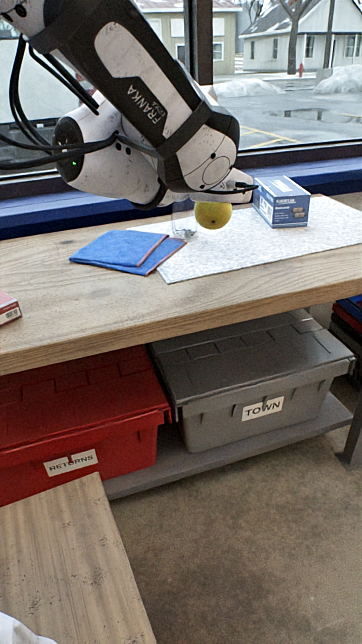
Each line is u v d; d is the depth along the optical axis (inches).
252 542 40.58
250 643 33.25
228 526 42.12
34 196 43.19
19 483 37.15
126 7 10.55
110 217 43.67
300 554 39.32
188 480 47.02
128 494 41.27
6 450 32.86
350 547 39.62
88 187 18.34
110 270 31.80
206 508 43.96
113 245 35.14
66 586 18.75
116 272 31.46
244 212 41.82
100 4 10.17
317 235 35.84
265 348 42.53
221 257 32.64
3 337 24.55
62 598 18.31
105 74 11.62
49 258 34.30
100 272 31.58
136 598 18.22
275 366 40.14
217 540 40.91
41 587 18.73
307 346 42.64
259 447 44.35
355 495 44.39
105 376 39.97
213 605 35.86
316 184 49.66
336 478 46.33
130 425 36.21
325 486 45.54
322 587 36.67
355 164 49.89
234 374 39.39
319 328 45.41
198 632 34.11
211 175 16.59
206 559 39.35
